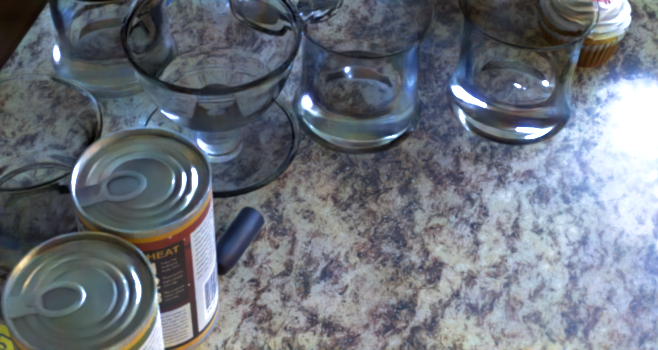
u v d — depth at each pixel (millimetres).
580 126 767
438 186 725
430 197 719
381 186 724
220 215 703
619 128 767
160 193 569
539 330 651
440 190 723
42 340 507
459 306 661
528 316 657
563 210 715
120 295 525
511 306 662
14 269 528
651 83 799
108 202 563
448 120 767
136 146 590
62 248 543
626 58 817
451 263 683
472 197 720
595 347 644
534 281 675
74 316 516
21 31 2218
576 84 796
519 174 735
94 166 580
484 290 670
